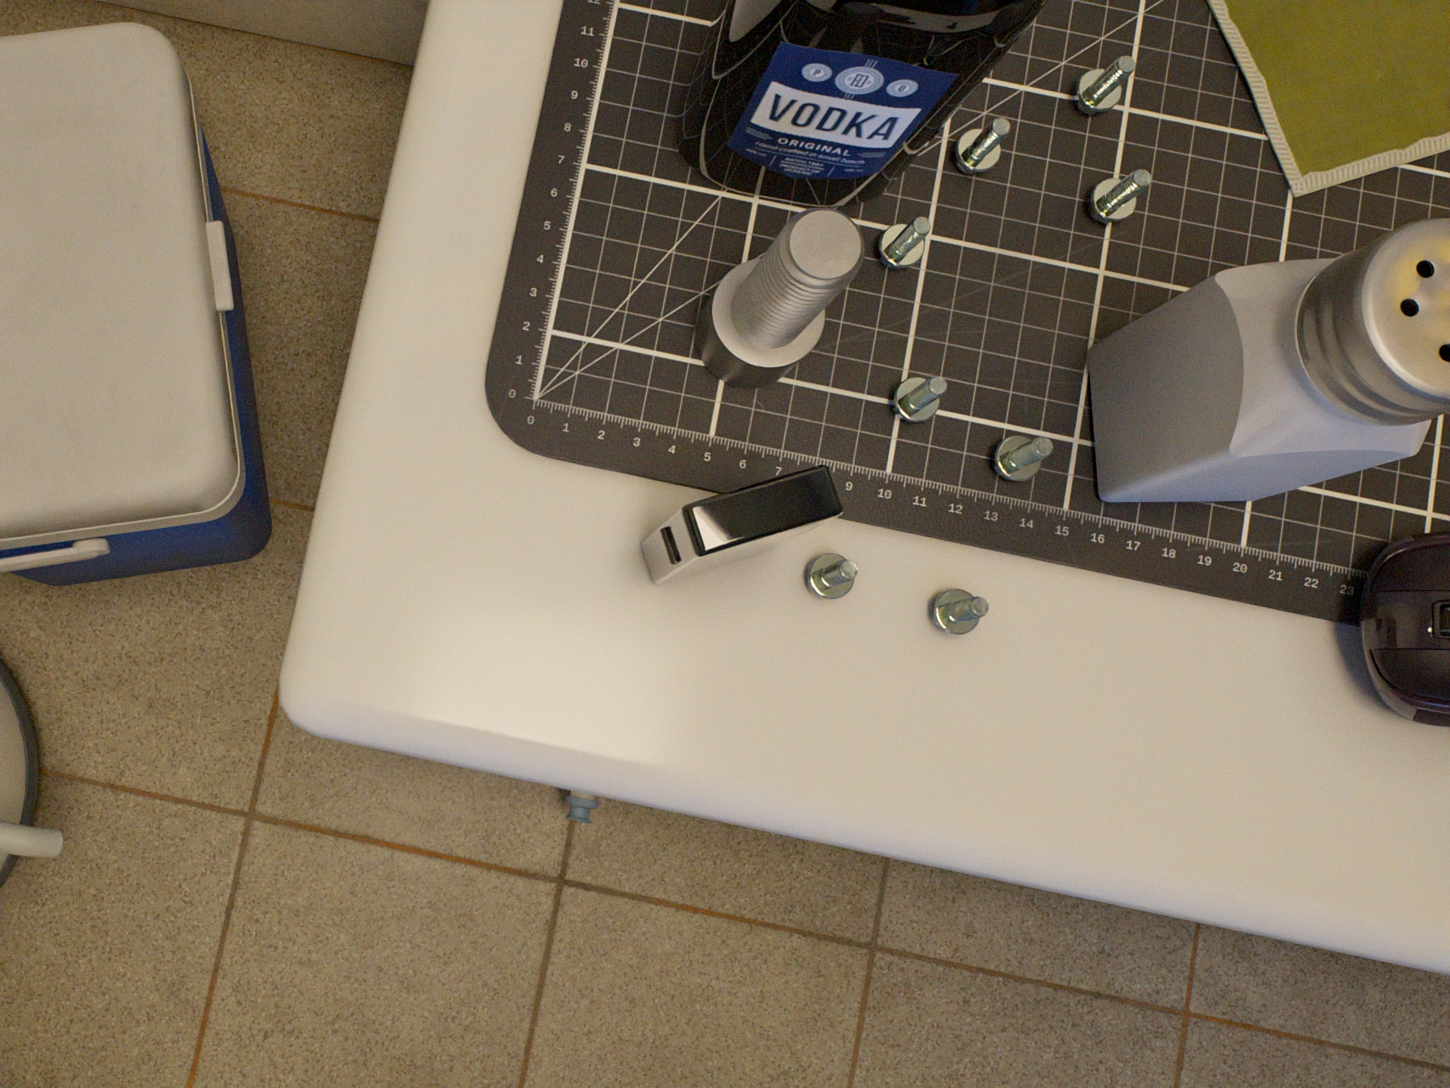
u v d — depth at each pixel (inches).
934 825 13.27
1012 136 14.00
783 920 46.42
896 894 46.59
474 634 13.40
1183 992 46.34
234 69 49.93
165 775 46.69
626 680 13.37
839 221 11.15
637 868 46.55
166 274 35.09
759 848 46.71
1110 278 13.82
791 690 13.38
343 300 48.91
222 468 34.86
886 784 13.28
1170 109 14.06
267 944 46.04
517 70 14.14
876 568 13.55
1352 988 46.45
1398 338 9.84
